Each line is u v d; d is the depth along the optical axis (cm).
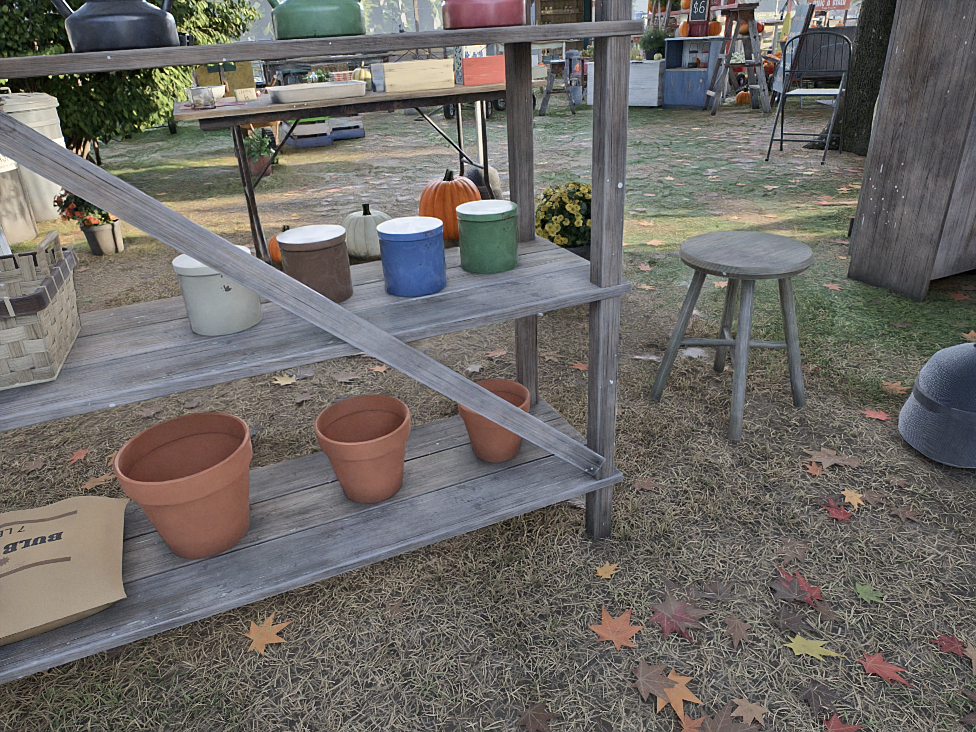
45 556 104.1
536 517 141.2
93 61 70.8
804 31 696.1
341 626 119.1
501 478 130.7
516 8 99.2
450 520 120.2
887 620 114.0
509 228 117.8
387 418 131.3
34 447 180.6
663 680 105.7
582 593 123.3
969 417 143.5
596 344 116.1
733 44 708.9
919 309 231.7
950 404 145.1
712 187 418.7
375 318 103.7
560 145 603.9
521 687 106.1
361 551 114.1
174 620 102.9
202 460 123.3
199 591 107.7
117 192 75.8
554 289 110.9
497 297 109.0
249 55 76.3
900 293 244.0
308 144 676.2
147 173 590.7
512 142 128.9
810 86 983.8
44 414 83.2
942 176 220.3
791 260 150.5
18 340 85.4
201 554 113.9
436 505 124.3
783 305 164.2
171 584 109.4
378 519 121.5
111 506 120.0
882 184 240.9
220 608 105.3
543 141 630.5
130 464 113.5
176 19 497.7
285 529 120.4
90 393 85.9
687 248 162.7
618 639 113.3
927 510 138.4
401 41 82.2
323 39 78.7
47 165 72.1
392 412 130.9
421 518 121.1
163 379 88.4
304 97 253.5
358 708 104.5
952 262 235.3
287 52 77.8
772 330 218.0
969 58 204.4
